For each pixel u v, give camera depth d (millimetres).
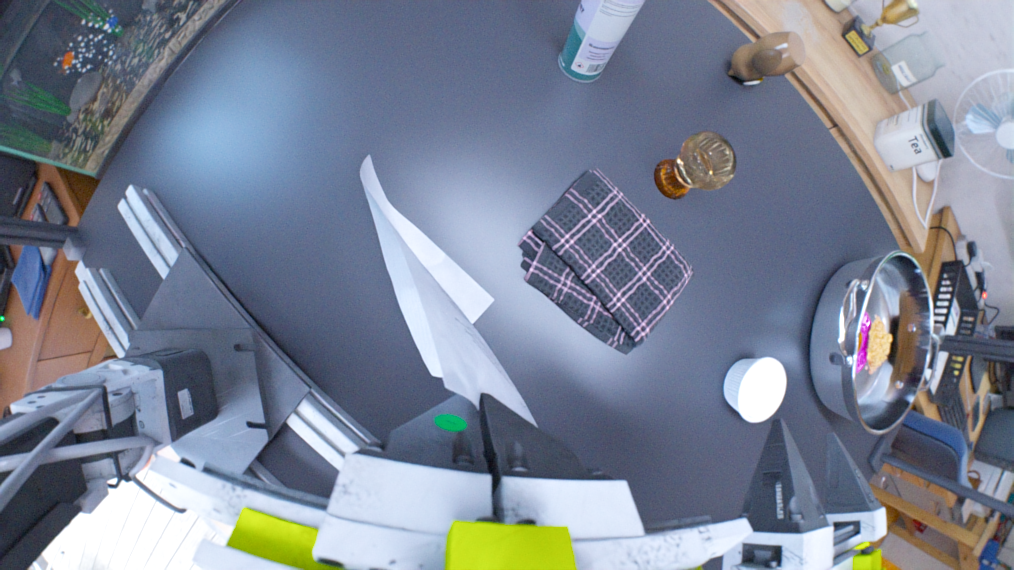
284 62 360
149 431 218
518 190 359
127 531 1143
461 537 60
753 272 360
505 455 106
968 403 455
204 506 69
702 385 356
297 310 354
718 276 359
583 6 259
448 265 354
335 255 356
